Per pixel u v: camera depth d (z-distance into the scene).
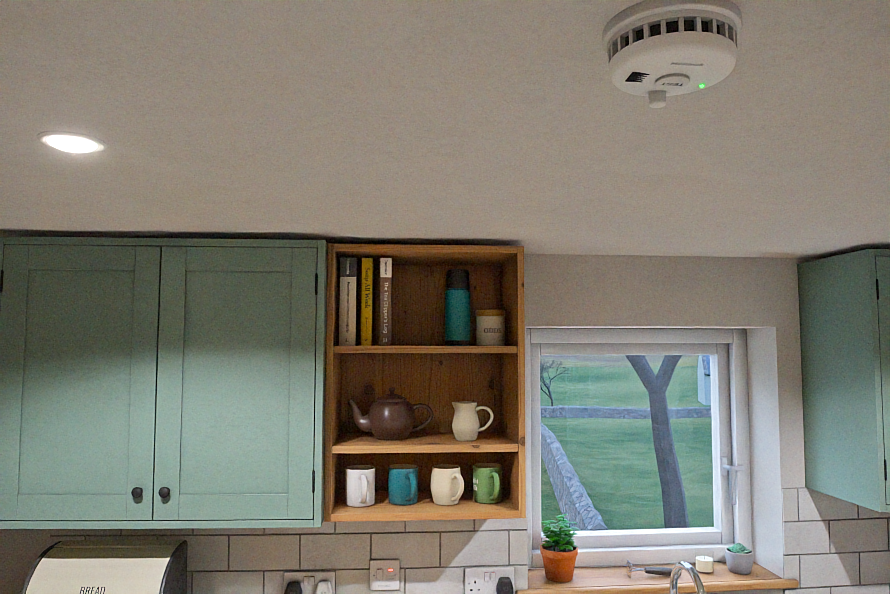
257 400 1.568
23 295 1.539
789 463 1.982
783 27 0.573
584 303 1.973
